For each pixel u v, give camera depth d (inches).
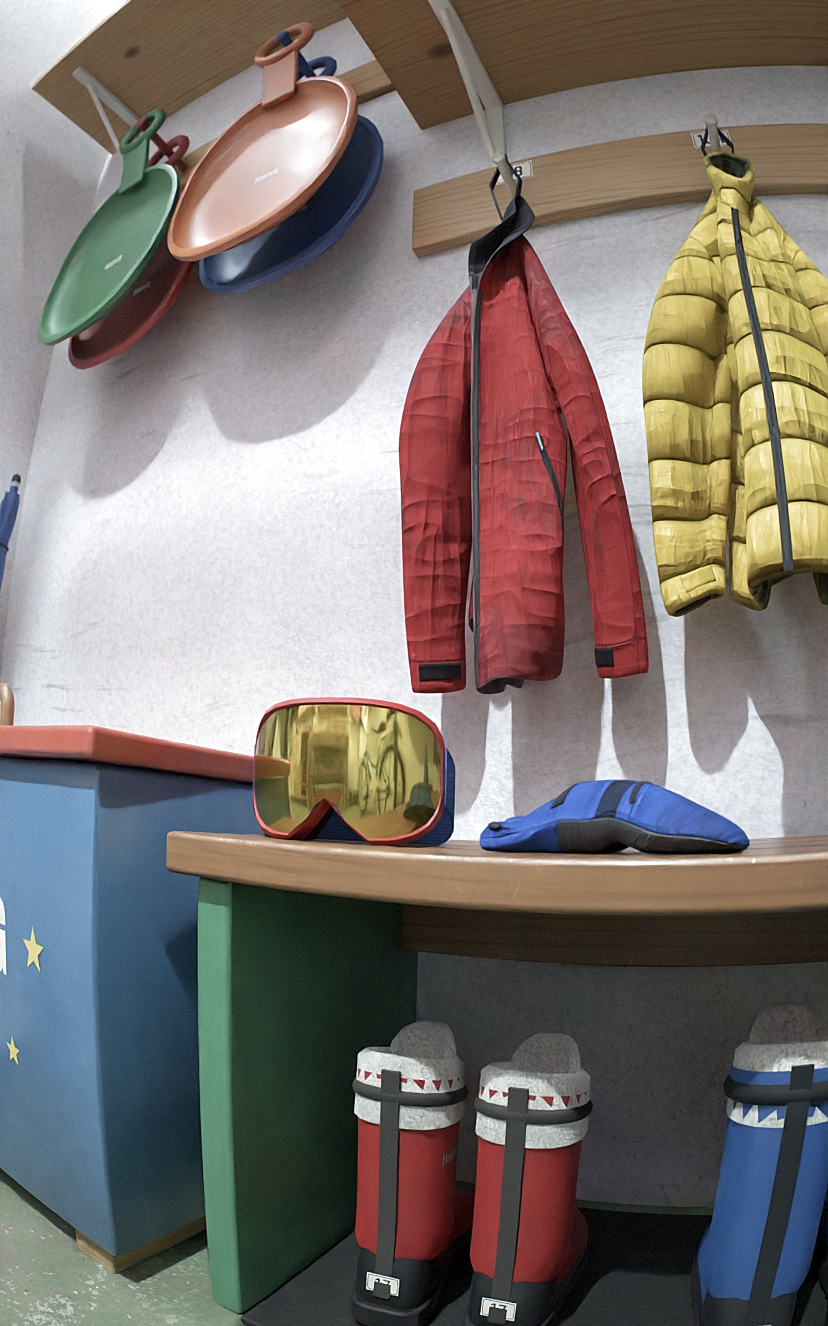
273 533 34.96
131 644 38.69
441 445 26.18
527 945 23.85
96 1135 16.45
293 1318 15.64
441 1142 16.81
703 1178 21.74
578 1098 15.75
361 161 34.23
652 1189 22.56
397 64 30.39
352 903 23.07
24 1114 18.09
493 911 24.59
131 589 39.36
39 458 46.92
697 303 21.88
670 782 25.04
